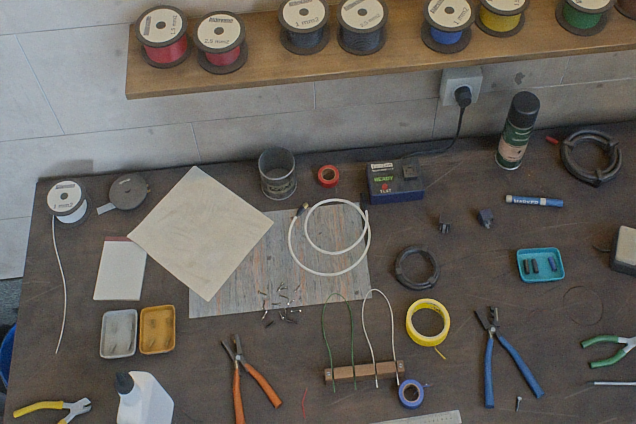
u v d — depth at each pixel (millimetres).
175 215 1672
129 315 1542
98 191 1715
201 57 1326
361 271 1586
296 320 1532
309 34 1304
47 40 1397
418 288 1545
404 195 1652
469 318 1525
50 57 1433
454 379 1457
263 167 1694
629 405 1421
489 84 1639
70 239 1649
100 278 1586
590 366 1461
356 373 1433
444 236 1629
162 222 1663
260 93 1583
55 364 1494
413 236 1631
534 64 1601
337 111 1660
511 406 1426
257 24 1372
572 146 1705
